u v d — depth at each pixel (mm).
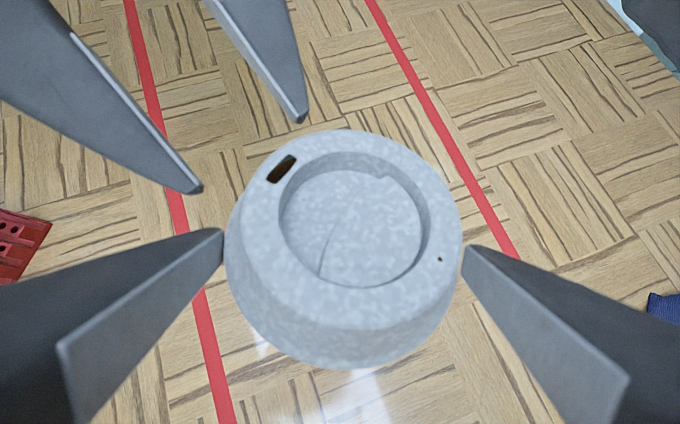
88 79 92
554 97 432
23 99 88
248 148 387
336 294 73
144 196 361
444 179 383
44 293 51
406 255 85
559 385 54
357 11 473
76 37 91
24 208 351
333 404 298
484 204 373
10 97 87
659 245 364
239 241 79
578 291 67
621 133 416
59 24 90
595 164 398
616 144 410
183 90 413
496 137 406
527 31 473
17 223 317
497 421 298
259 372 304
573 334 52
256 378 303
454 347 319
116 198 359
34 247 331
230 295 328
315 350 79
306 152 92
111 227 347
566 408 52
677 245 365
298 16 465
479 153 397
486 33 468
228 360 307
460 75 439
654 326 55
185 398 295
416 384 306
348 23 464
